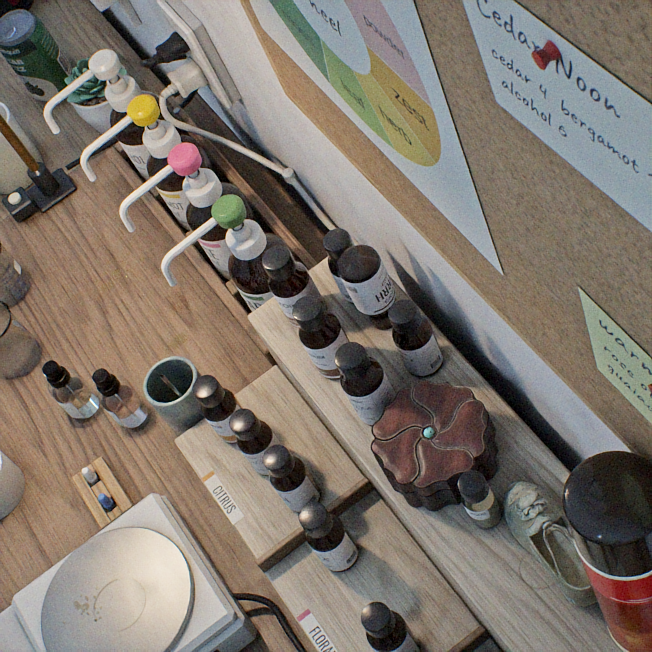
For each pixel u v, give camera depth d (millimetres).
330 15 850
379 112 901
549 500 1059
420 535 1106
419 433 1105
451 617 1153
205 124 1602
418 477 1085
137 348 1461
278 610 1247
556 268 775
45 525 1379
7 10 2062
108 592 1242
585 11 515
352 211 1326
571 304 796
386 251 1304
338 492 1244
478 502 1054
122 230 1554
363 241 1384
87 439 1418
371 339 1215
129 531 1268
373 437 1163
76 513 1376
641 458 865
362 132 990
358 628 1172
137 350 1459
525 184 722
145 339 1464
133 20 1796
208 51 1409
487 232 855
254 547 1240
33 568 1357
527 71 608
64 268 1550
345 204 1335
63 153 1878
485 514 1066
